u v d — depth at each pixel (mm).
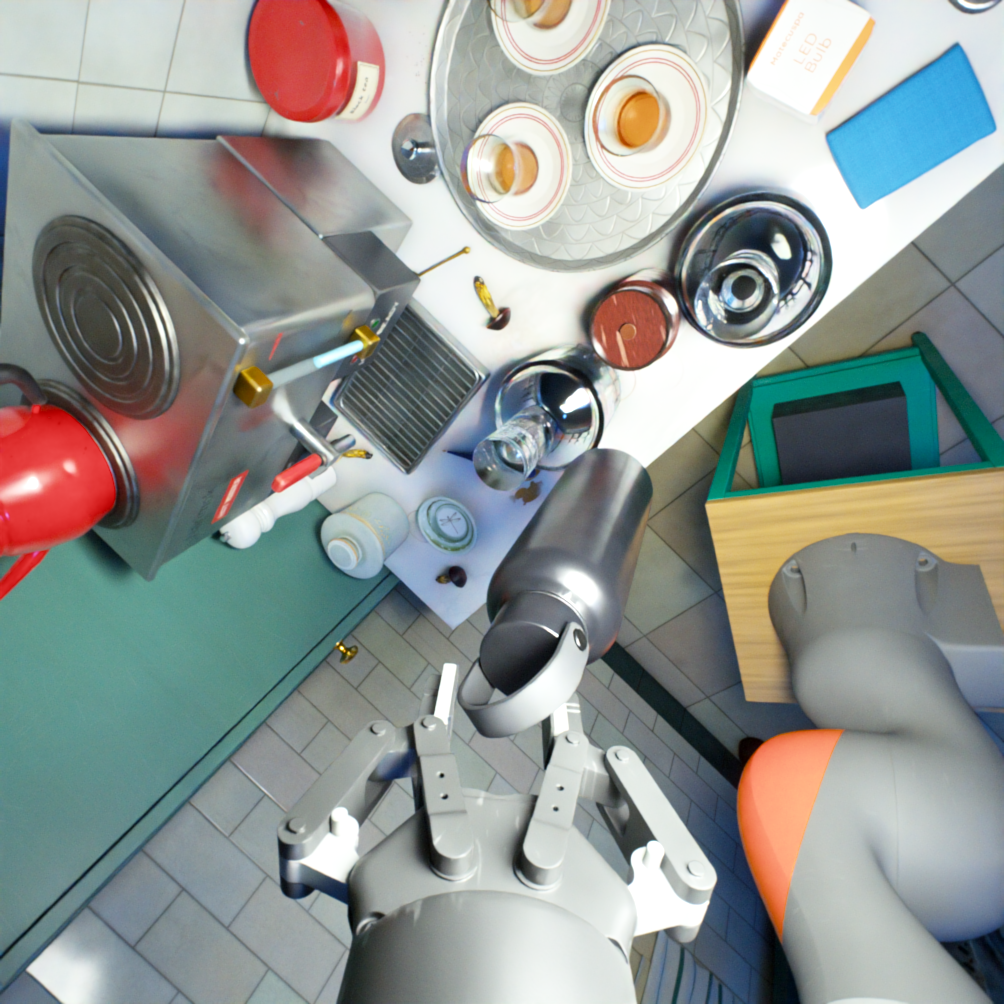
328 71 561
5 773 567
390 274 582
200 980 938
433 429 804
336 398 828
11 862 534
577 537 317
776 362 1416
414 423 812
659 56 500
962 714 572
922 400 1195
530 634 269
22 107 481
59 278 448
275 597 839
